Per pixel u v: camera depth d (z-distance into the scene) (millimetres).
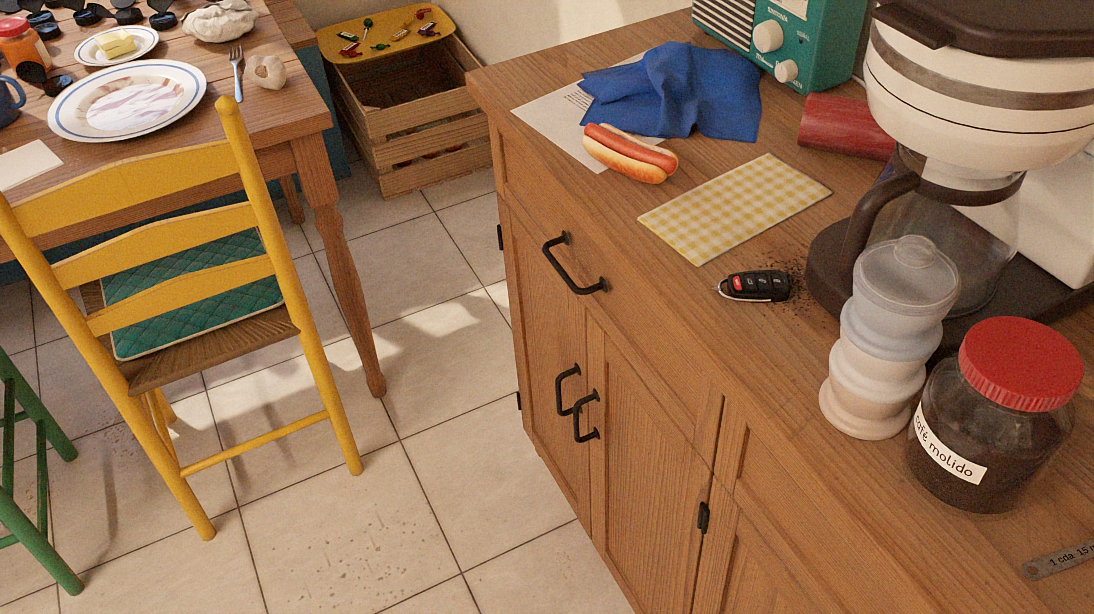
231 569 1657
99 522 1745
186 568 1663
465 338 2060
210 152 1188
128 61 1558
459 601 1589
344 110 2558
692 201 952
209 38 1558
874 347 652
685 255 891
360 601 1598
